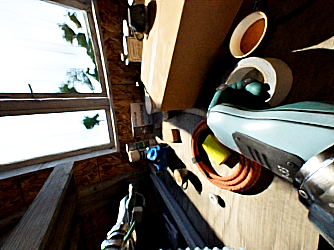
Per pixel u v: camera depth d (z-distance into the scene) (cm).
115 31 95.2
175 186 74.0
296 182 7.1
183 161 62.0
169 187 82.2
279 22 25.5
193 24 28.7
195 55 34.0
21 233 53.4
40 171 93.6
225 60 35.2
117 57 98.7
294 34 24.0
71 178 93.3
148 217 104.7
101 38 91.5
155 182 99.1
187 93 42.6
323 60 21.8
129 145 86.0
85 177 106.8
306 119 7.1
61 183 76.6
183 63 34.2
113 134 119.5
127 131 113.4
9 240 51.8
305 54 23.1
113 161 113.7
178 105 45.1
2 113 89.3
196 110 48.2
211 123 12.3
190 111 51.6
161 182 88.2
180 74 36.2
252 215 35.3
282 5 25.1
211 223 50.4
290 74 24.3
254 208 34.4
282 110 8.1
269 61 23.6
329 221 5.7
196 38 31.1
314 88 22.7
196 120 49.0
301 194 6.6
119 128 109.9
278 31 25.7
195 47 32.5
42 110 95.9
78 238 92.5
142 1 59.0
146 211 107.7
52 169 96.5
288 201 28.0
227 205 42.0
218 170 42.8
